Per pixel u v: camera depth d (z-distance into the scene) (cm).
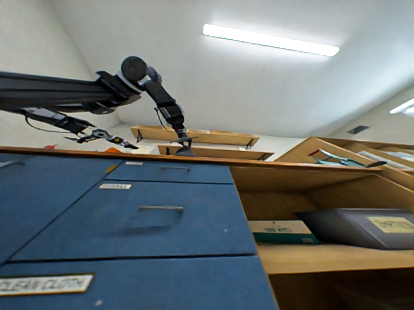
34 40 86.6
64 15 96.9
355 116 189.9
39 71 91.8
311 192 81.3
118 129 173.4
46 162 36.7
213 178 38.1
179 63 126.3
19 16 78.2
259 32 105.6
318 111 181.3
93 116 145.4
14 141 85.0
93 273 16.5
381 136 163.8
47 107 37.2
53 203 25.1
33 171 32.7
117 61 124.8
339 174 54.7
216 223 24.8
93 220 22.9
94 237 20.4
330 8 93.7
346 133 202.4
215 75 136.7
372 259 23.6
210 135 146.5
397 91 153.4
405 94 150.0
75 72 117.2
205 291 16.1
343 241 38.4
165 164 42.4
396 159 73.7
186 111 181.4
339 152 72.9
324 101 166.2
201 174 39.3
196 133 143.2
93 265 17.3
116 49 116.1
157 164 41.9
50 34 94.6
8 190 26.7
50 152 39.8
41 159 37.8
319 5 92.4
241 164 48.1
